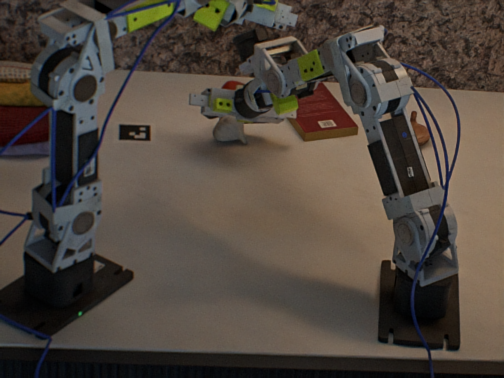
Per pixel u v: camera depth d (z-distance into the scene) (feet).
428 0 9.601
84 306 7.471
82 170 7.140
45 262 7.339
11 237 7.950
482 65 9.896
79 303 7.486
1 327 7.308
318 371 7.359
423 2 9.605
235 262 8.002
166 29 9.529
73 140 7.072
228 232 8.233
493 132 9.540
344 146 9.169
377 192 8.767
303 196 8.634
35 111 8.760
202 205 8.429
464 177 9.029
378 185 8.834
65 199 7.237
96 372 7.225
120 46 9.561
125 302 7.594
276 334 7.521
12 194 8.294
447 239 7.561
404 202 7.524
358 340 7.559
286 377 7.371
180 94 9.470
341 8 9.571
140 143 8.912
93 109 7.055
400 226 7.578
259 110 8.497
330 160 9.009
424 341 7.445
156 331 7.426
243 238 8.202
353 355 7.455
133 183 8.535
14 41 9.469
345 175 8.884
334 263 8.105
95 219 7.400
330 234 8.337
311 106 9.413
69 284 7.393
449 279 7.677
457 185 8.941
